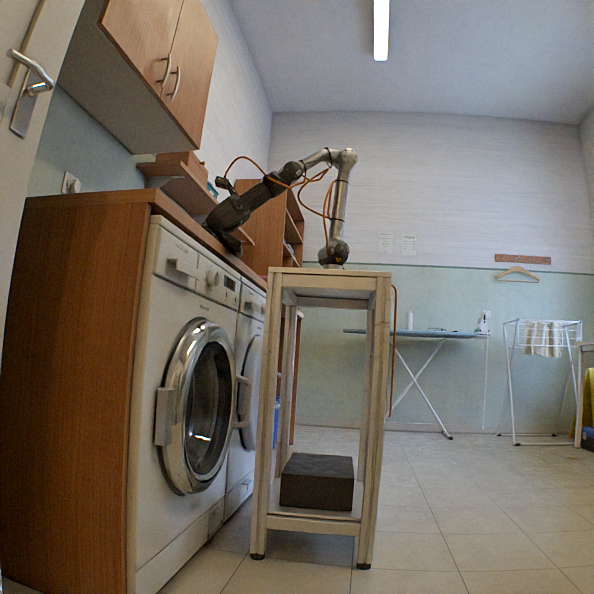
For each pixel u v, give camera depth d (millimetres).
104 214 857
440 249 3934
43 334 840
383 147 4169
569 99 3493
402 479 2074
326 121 4308
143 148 1752
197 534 1096
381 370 1149
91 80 1249
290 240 4052
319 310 4029
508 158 3951
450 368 3762
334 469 1274
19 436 817
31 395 825
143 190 849
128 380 798
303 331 4023
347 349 3935
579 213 3757
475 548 1188
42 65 694
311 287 1199
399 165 4116
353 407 3848
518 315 3727
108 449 780
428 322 3854
